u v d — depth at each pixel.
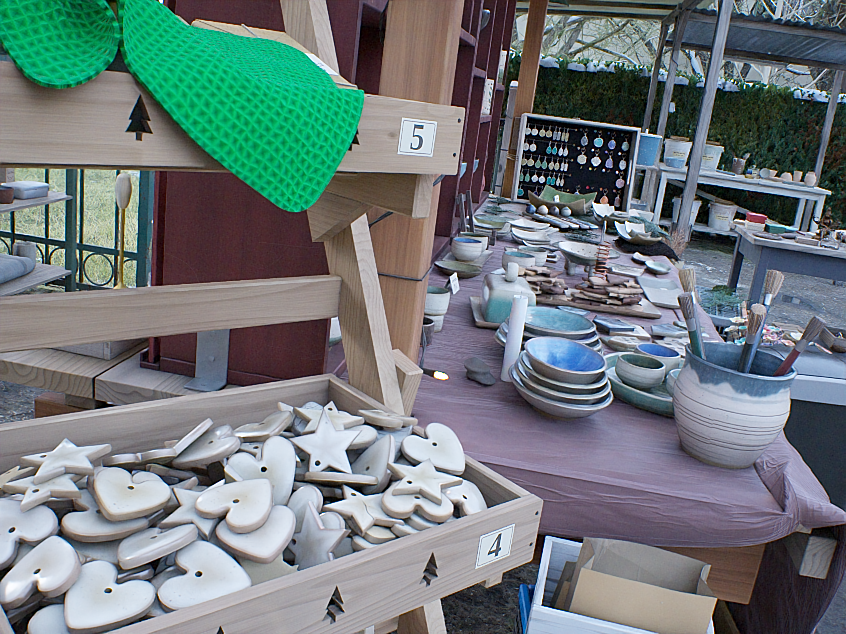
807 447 2.228
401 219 0.833
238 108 0.482
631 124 8.409
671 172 7.656
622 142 3.019
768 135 8.216
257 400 0.724
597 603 0.746
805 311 5.781
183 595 0.434
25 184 3.546
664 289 1.794
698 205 7.868
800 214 8.084
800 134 8.464
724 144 8.292
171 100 0.459
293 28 0.793
